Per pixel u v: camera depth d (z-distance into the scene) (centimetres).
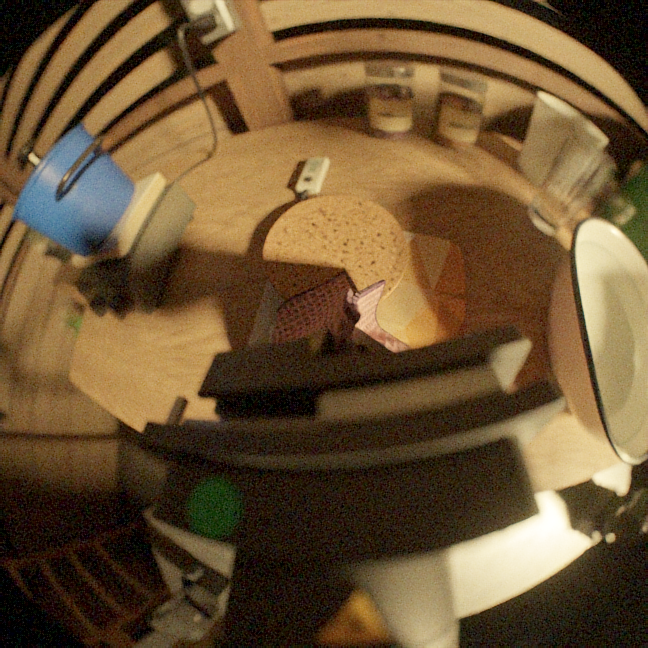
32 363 59.3
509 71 12.1
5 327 42.8
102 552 49.1
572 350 9.9
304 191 25.5
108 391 24.6
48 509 41.7
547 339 15.0
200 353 22.8
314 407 5.4
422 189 23.6
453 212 21.8
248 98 29.3
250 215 27.6
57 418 70.9
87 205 15.0
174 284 26.9
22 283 51.8
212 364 6.2
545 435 12.8
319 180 25.5
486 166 23.1
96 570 45.4
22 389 50.8
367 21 72.7
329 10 13.9
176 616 10.4
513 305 17.4
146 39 13.1
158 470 104.4
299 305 19.8
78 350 29.7
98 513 77.6
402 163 25.7
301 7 13.4
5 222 33.6
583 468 9.5
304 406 5.5
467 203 21.8
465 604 14.0
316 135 31.7
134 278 21.1
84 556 46.6
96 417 100.5
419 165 25.1
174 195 24.6
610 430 5.2
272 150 32.4
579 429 11.3
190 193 33.6
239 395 5.3
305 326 18.4
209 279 25.6
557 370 12.3
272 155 31.8
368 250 20.7
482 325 17.7
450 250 20.3
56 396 73.0
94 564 47.3
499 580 14.3
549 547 13.1
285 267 21.5
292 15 15.2
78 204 14.0
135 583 41.7
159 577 73.9
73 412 83.4
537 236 18.5
